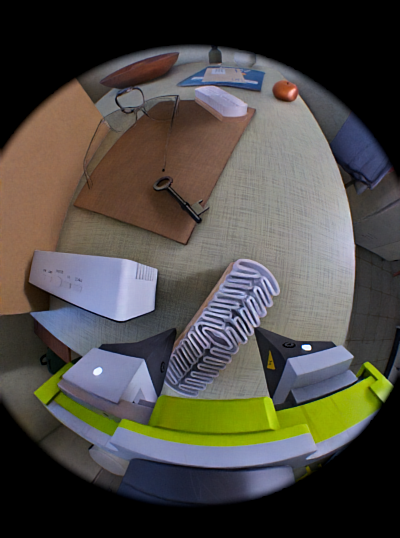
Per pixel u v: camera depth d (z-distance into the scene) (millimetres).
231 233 130
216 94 118
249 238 127
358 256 697
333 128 322
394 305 551
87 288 83
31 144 66
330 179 115
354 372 604
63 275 89
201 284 130
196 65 199
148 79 199
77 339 148
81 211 164
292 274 119
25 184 86
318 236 116
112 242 149
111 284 81
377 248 521
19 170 69
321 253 114
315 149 120
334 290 109
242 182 132
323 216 116
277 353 64
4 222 74
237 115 124
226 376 120
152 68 152
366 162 177
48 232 146
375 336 591
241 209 130
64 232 167
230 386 118
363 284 672
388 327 551
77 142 134
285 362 54
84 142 146
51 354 546
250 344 119
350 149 219
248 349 119
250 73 150
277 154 129
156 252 139
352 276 105
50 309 161
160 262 138
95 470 316
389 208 231
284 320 116
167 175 141
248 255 126
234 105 110
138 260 141
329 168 116
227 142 135
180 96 168
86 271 85
